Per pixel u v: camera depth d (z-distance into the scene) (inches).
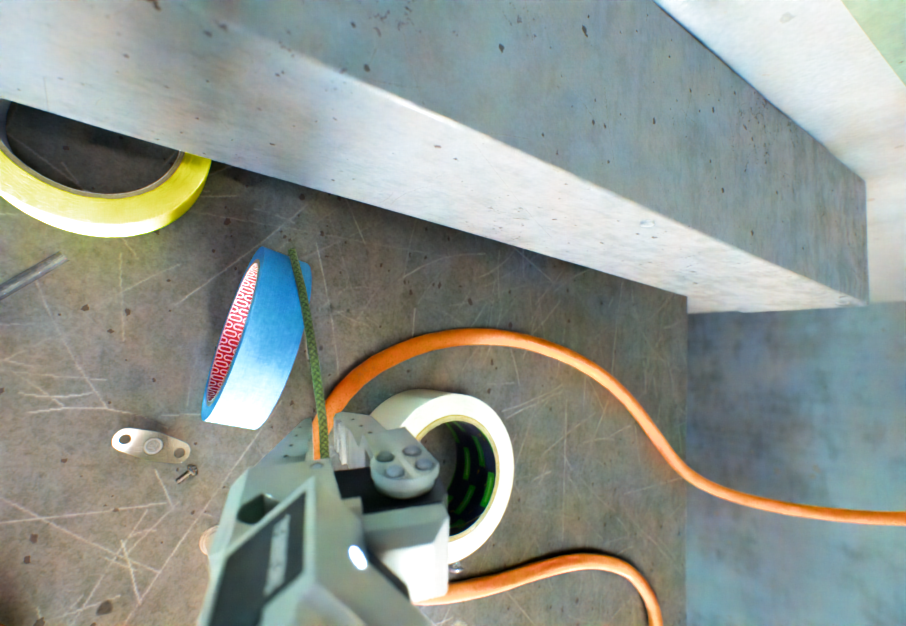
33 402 9.04
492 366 15.54
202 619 3.60
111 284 9.82
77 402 9.40
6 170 8.14
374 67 5.70
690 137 9.94
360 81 5.60
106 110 6.72
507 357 15.94
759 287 14.41
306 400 11.99
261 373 7.98
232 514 4.93
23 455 8.93
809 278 13.14
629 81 8.78
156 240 10.33
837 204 14.73
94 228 9.00
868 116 12.94
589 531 17.72
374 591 3.76
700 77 10.34
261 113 6.44
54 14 4.88
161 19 4.78
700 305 42.94
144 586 9.85
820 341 38.32
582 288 18.37
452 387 14.58
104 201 8.87
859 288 15.37
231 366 7.87
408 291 13.91
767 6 9.53
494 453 12.79
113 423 9.70
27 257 9.12
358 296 12.99
